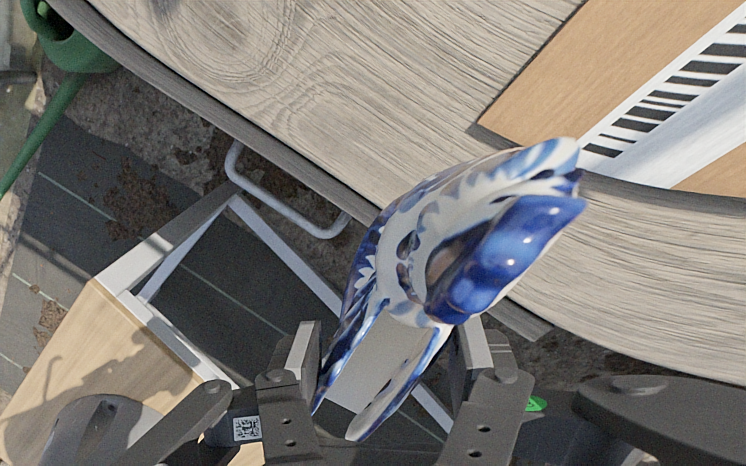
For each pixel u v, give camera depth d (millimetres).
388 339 189
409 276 116
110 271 544
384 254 130
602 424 102
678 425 94
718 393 99
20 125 1147
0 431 726
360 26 270
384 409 152
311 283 993
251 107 306
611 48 255
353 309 159
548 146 89
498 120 269
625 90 260
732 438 91
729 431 92
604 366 1007
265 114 305
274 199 403
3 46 1024
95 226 1238
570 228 289
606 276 297
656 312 303
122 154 1103
